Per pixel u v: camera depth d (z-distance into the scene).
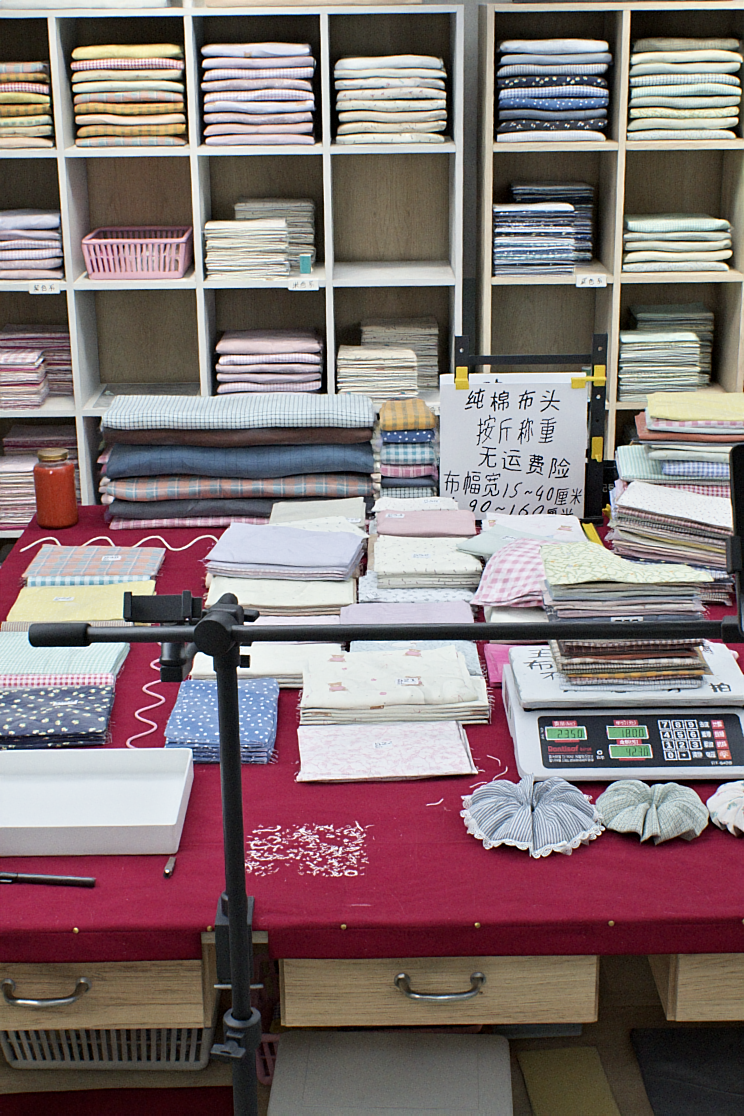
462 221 4.714
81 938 1.963
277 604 2.899
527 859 2.098
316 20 4.524
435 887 2.034
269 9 4.193
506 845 2.133
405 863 2.091
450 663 2.609
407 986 2.064
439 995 2.045
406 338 4.642
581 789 2.283
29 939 1.963
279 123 4.357
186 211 4.687
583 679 2.362
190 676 2.687
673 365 4.503
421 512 3.237
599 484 3.433
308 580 3.007
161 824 2.104
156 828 2.105
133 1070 2.579
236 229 4.376
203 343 4.467
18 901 2.013
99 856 2.118
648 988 2.768
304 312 4.781
